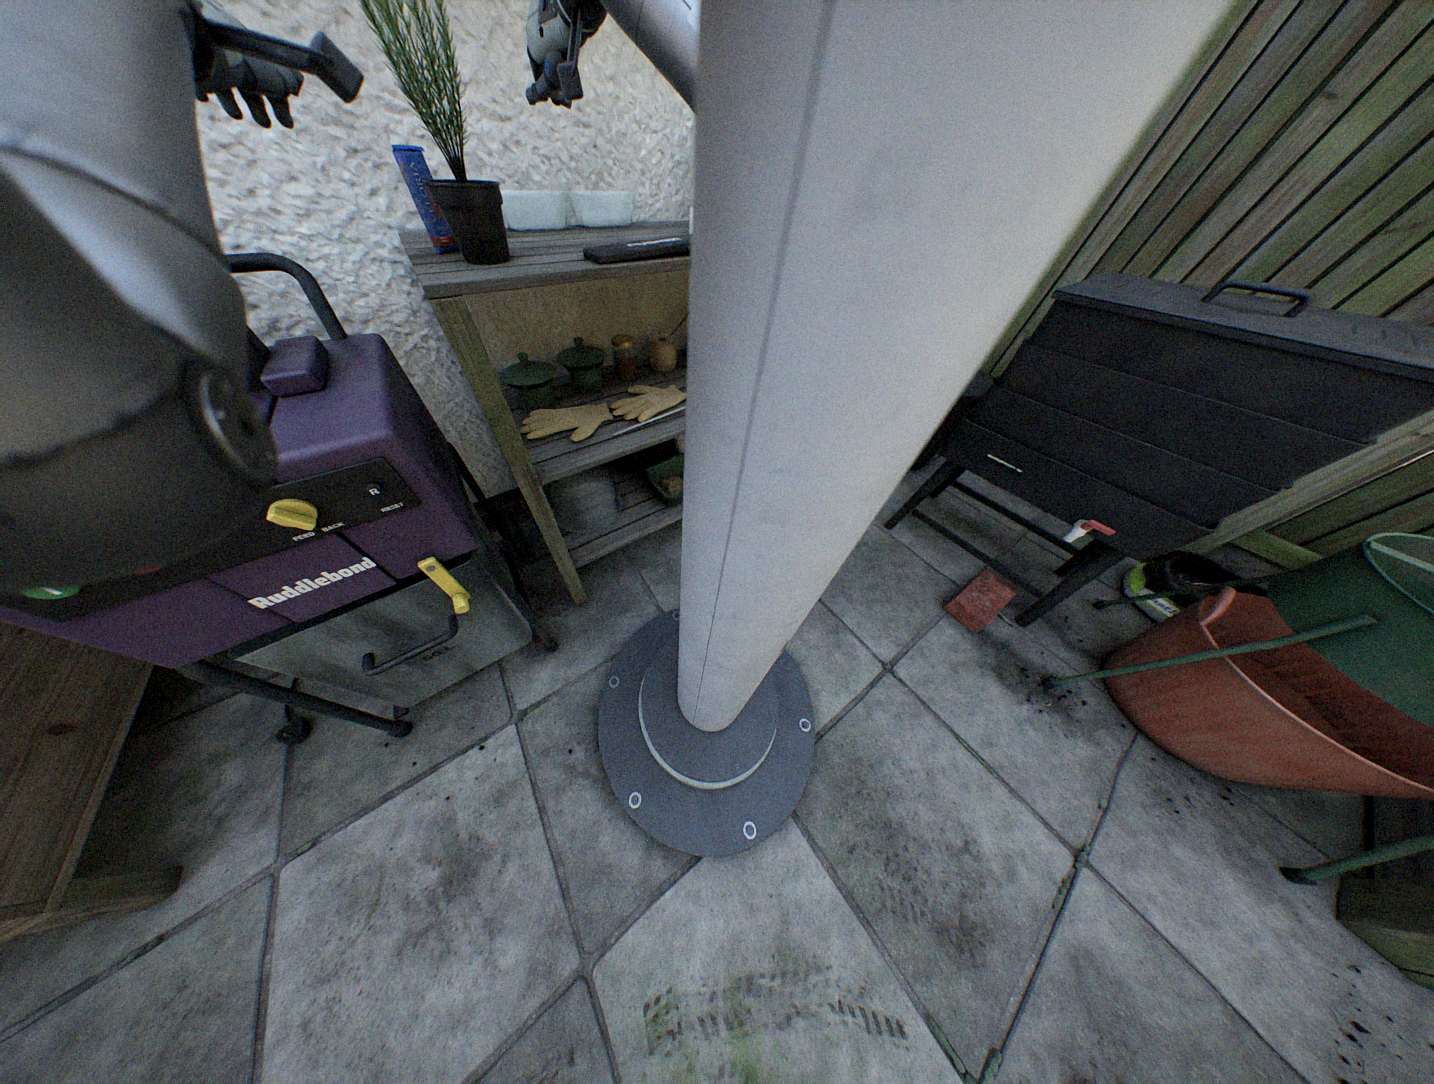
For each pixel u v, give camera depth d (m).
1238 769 0.720
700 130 0.116
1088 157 0.086
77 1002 0.538
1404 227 0.746
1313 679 0.777
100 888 0.543
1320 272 0.832
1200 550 1.129
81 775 0.576
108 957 0.568
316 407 0.424
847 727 0.836
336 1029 0.528
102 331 0.085
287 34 0.484
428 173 0.465
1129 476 0.735
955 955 0.598
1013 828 0.717
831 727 0.837
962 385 0.144
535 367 0.781
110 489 0.092
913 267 0.099
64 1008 0.534
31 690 0.566
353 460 0.394
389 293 0.704
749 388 0.145
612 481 1.142
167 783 0.723
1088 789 0.766
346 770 0.747
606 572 1.123
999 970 0.589
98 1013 0.532
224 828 0.679
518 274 0.446
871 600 1.083
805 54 0.081
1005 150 0.081
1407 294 0.767
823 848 0.687
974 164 0.083
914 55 0.074
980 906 0.639
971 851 0.691
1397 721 0.684
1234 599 0.808
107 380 0.087
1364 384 0.504
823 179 0.092
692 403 0.188
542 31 0.415
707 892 0.640
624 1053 0.522
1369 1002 0.577
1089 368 0.719
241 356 0.147
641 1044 0.528
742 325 0.131
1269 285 0.614
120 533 0.098
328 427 0.395
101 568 0.101
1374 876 0.667
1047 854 0.691
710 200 0.120
